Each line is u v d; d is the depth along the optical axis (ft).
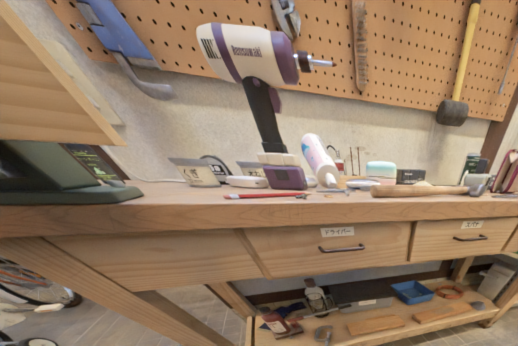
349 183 1.681
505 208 1.504
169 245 1.074
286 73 1.025
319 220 1.122
